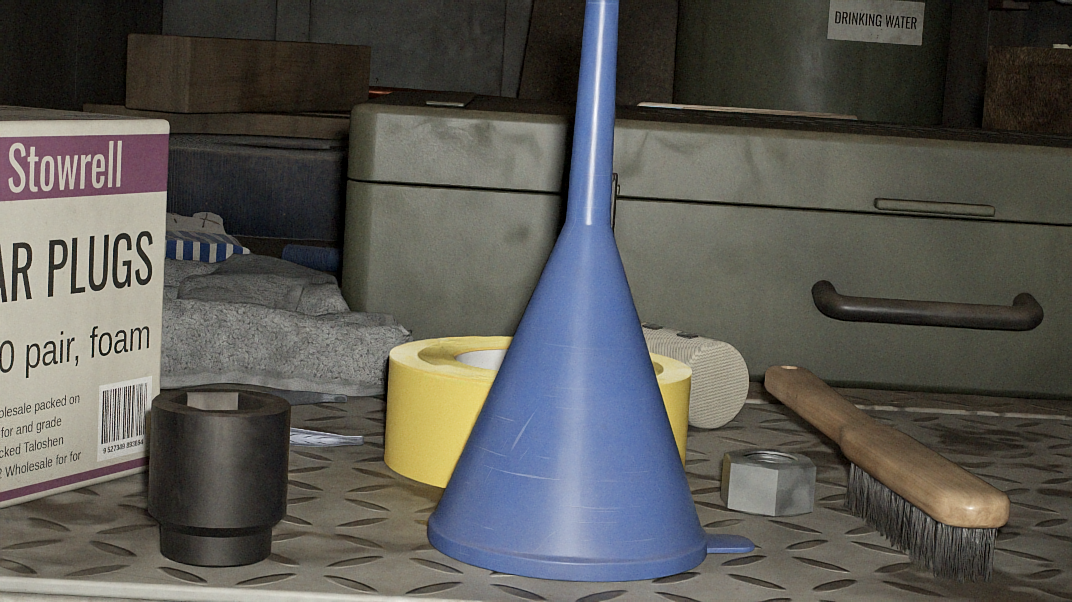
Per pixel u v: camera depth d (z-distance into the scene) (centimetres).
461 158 113.7
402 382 85.1
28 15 235.4
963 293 114.8
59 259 76.0
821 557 75.7
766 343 115.2
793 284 114.7
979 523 71.7
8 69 226.7
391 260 114.5
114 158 78.2
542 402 71.4
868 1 202.8
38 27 241.4
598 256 72.5
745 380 100.8
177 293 114.2
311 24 341.1
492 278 114.7
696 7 211.5
